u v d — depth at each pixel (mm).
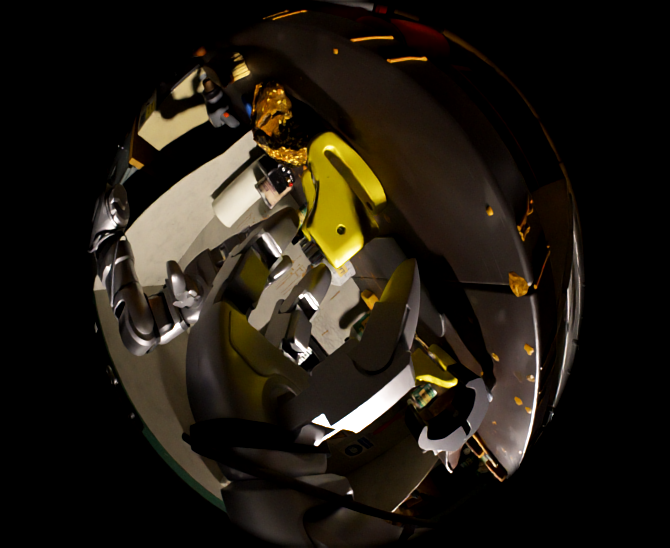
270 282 256
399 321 70
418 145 71
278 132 141
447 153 60
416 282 85
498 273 71
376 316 76
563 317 106
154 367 345
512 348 79
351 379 64
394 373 58
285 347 145
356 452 660
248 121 366
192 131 440
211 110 358
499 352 97
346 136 117
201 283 204
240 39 69
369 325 75
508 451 117
